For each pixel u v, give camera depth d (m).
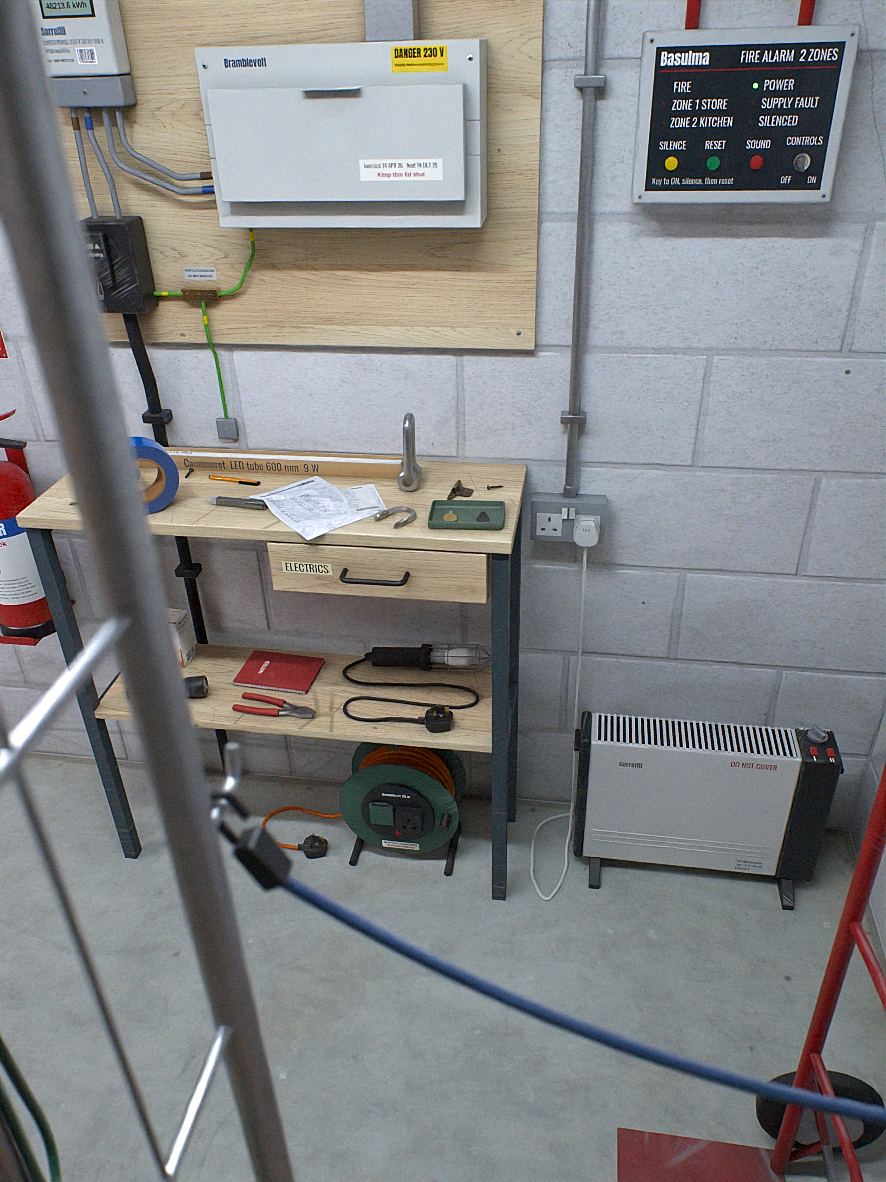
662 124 1.369
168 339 1.739
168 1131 1.586
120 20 1.457
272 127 1.400
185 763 0.388
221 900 0.436
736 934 1.894
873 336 1.548
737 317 1.568
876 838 1.083
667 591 1.871
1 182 0.267
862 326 1.543
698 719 2.028
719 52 1.311
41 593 1.969
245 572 2.018
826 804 1.831
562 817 2.187
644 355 1.629
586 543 1.759
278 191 1.448
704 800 1.881
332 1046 1.710
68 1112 1.619
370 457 1.756
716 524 1.776
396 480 1.723
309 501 1.655
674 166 1.394
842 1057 1.664
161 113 1.529
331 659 2.018
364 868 2.071
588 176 1.467
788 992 1.777
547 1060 1.675
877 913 1.899
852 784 2.053
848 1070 1.643
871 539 1.739
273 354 1.740
